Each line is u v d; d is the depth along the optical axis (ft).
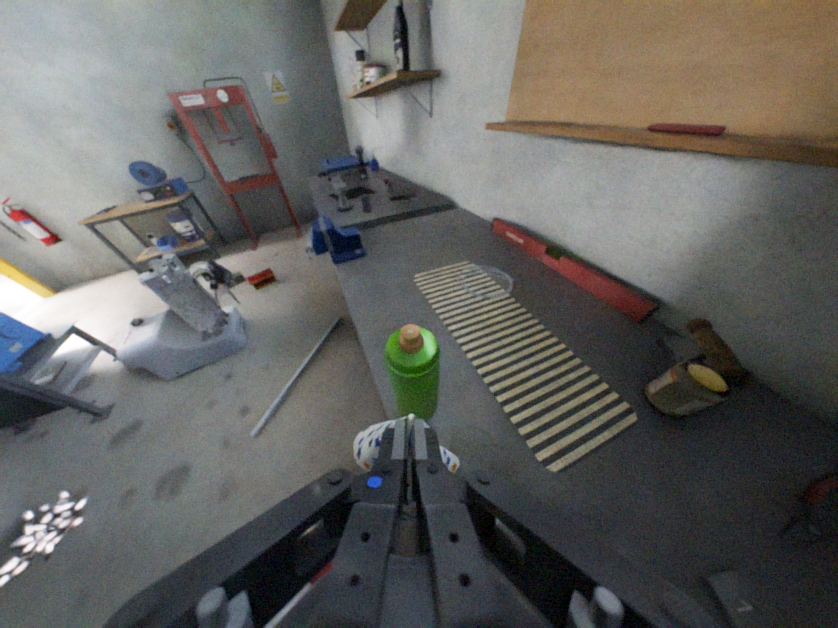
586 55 1.456
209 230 9.769
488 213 3.143
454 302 1.912
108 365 5.309
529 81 1.883
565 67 1.598
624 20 1.227
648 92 1.256
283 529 0.184
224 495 3.242
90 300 7.738
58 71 5.568
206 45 6.354
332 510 0.228
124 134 6.854
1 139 5.864
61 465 3.619
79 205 7.460
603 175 1.692
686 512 0.856
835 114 0.790
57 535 2.914
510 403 1.268
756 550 0.753
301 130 8.749
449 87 2.899
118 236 8.508
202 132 7.619
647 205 1.504
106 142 6.795
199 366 4.962
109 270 9.100
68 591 2.505
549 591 0.170
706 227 1.271
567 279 2.057
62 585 2.544
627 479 0.961
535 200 2.364
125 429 4.064
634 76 1.284
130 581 2.570
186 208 8.552
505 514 0.203
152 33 5.813
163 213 8.668
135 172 6.787
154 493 3.279
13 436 4.051
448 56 2.702
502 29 1.965
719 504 0.860
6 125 5.753
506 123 2.047
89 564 2.687
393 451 0.305
